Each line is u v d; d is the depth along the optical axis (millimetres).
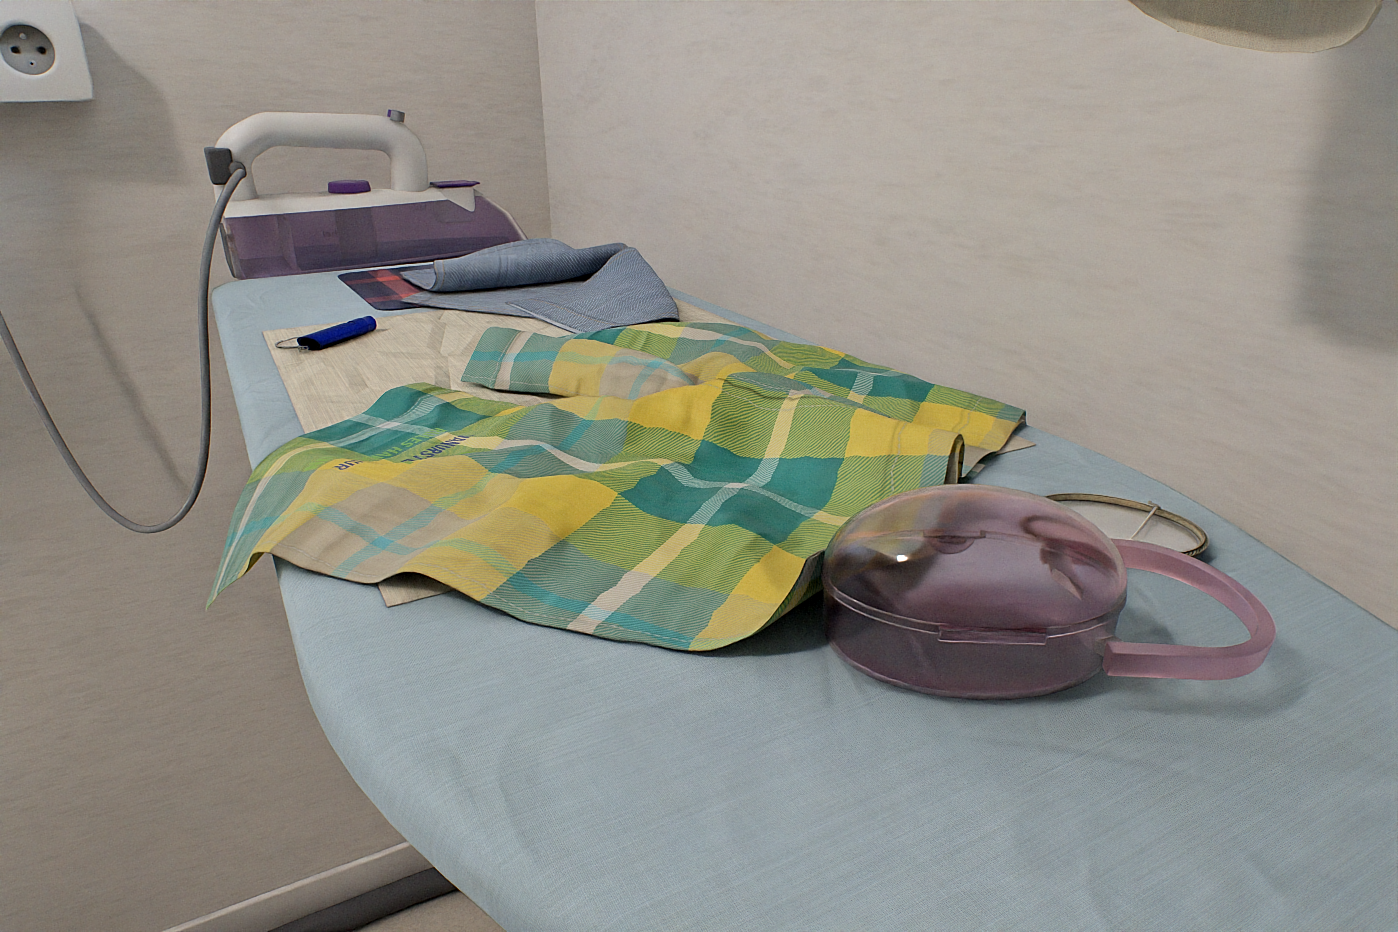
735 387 389
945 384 531
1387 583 342
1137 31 386
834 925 173
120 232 862
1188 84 371
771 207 653
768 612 265
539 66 994
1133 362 419
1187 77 371
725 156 695
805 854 189
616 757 217
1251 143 354
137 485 943
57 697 975
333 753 1155
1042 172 443
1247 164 357
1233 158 361
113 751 1022
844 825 197
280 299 697
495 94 982
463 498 340
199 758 1073
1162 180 389
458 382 494
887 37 517
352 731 231
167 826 1082
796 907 177
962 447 336
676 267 802
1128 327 418
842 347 612
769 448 375
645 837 194
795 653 256
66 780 1008
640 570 296
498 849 194
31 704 965
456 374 508
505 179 1017
